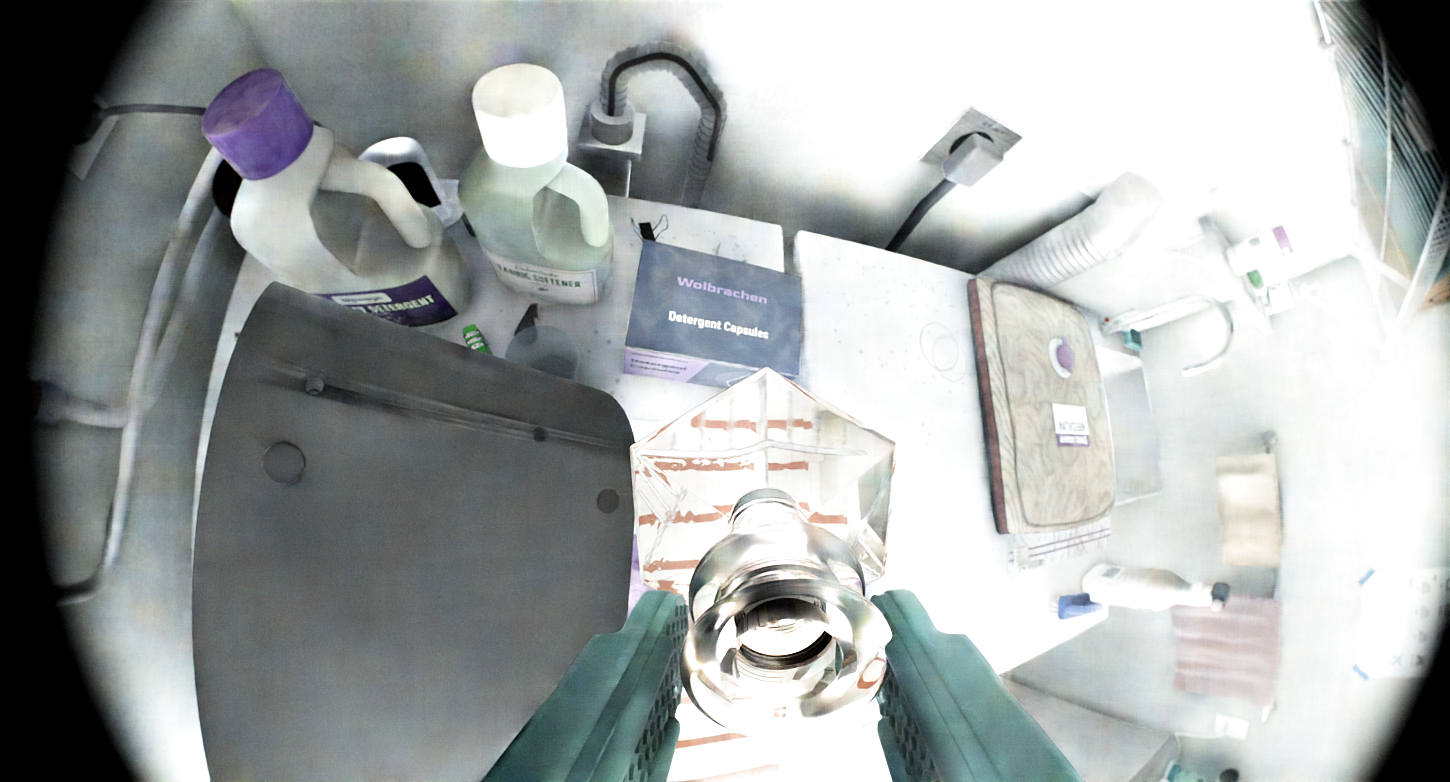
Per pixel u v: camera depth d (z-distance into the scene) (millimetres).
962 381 581
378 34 280
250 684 85
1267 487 719
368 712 122
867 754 1365
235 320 273
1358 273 490
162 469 203
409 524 156
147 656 140
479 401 196
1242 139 364
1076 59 343
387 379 157
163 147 154
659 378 424
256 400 106
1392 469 407
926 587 486
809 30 359
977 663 61
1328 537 558
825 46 378
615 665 64
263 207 155
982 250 782
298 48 251
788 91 440
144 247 163
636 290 350
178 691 163
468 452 184
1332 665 451
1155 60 308
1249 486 772
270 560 104
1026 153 509
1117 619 1160
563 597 220
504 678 181
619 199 454
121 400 155
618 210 451
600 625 239
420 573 157
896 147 526
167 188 173
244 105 109
